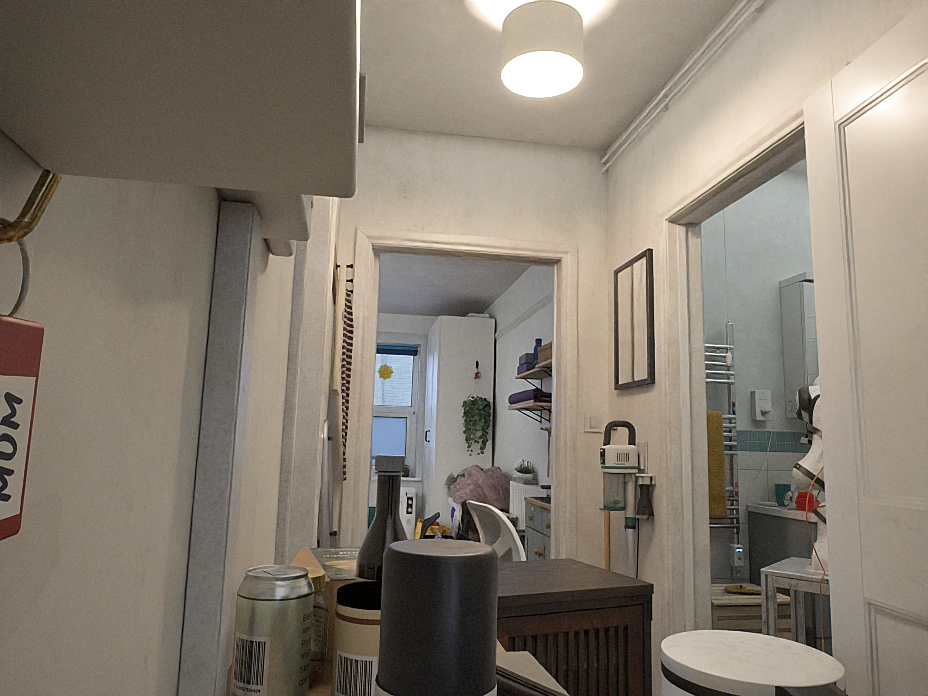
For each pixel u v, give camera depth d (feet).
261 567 1.928
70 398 0.882
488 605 0.954
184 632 1.550
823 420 4.939
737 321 10.516
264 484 2.912
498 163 10.236
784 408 10.427
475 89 8.868
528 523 11.983
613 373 9.816
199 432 1.635
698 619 7.625
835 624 4.689
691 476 7.870
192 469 1.582
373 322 10.023
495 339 21.471
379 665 0.966
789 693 3.670
